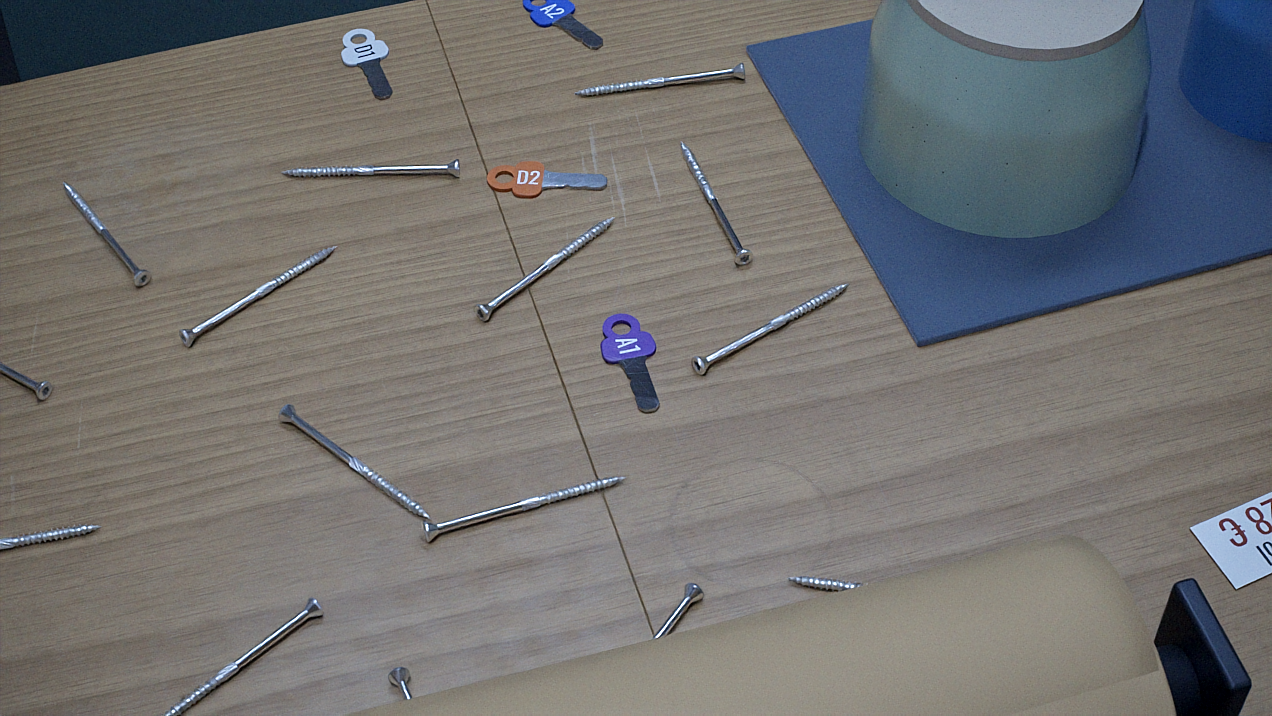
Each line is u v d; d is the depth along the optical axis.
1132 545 0.747
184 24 2.028
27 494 0.766
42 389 0.794
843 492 0.765
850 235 0.859
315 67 0.936
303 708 0.701
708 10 0.963
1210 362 0.809
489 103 0.918
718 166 0.888
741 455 0.778
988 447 0.779
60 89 0.929
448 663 0.714
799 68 0.927
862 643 0.518
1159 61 0.932
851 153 0.888
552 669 0.533
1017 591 0.529
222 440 0.784
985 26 0.799
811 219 0.865
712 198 0.867
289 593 0.735
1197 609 0.558
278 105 0.918
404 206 0.872
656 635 0.716
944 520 0.756
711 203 0.867
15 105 0.922
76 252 0.855
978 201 0.841
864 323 0.824
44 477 0.771
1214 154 0.888
